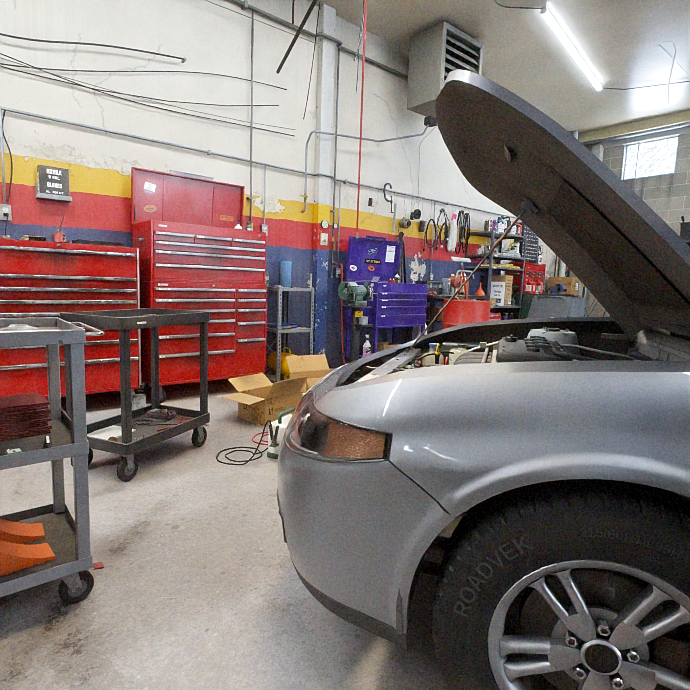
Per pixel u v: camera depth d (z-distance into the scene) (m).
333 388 1.231
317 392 1.383
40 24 3.545
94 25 3.766
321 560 1.157
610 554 0.878
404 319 5.520
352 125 5.526
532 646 0.965
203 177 4.329
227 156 4.557
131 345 3.660
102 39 3.813
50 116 3.652
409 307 5.507
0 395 3.161
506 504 0.984
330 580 1.152
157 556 1.774
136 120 4.043
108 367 3.572
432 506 0.978
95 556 1.760
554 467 0.870
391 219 6.107
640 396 0.859
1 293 3.100
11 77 3.473
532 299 7.223
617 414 0.862
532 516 0.919
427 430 0.983
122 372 2.299
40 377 3.297
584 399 0.888
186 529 1.970
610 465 0.840
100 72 3.831
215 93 4.451
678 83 6.582
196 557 1.776
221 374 4.176
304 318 5.412
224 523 2.029
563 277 8.407
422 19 5.220
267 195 4.926
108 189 3.968
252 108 4.642
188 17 4.216
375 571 1.070
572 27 5.273
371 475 1.025
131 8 3.919
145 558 1.759
